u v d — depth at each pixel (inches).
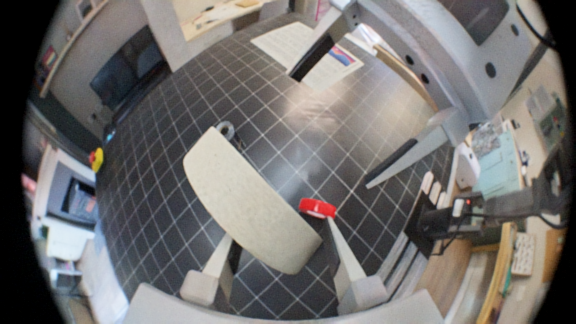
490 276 20.73
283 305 10.67
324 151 16.32
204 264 11.29
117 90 28.15
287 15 28.22
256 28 25.19
